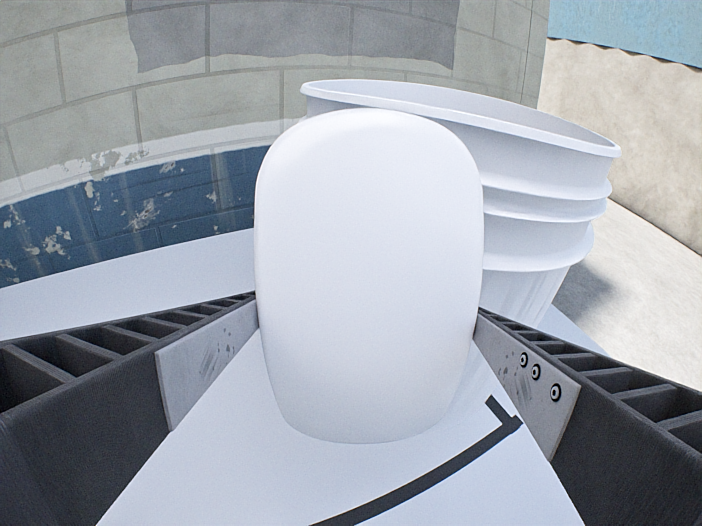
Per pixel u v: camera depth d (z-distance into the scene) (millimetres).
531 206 170
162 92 643
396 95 389
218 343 69
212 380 65
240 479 284
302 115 854
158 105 656
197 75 663
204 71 666
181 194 813
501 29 937
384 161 84
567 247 201
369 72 860
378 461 318
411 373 96
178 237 872
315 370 96
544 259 194
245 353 444
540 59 1092
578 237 204
